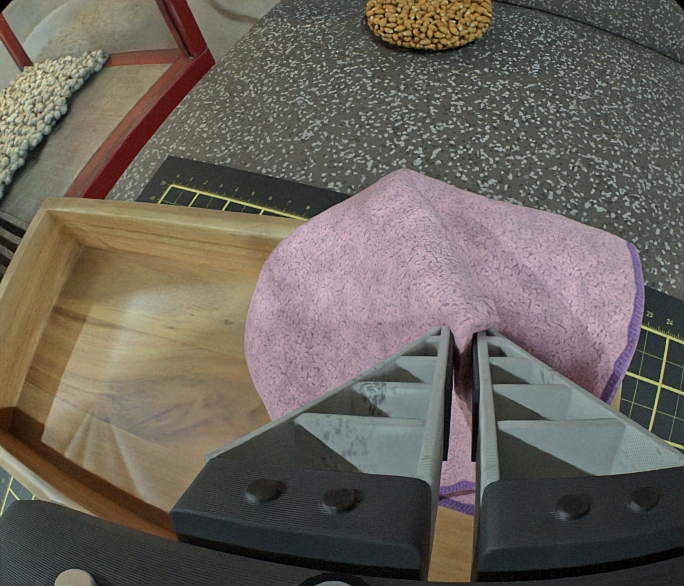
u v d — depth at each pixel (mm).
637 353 192
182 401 214
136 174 315
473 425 88
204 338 226
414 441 74
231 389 212
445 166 263
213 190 286
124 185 313
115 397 221
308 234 182
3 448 174
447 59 308
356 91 307
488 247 164
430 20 293
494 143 265
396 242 144
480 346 105
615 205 231
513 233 164
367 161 276
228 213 204
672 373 183
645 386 184
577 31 308
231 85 340
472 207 173
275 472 62
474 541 65
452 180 258
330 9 371
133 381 224
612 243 157
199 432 205
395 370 102
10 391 229
